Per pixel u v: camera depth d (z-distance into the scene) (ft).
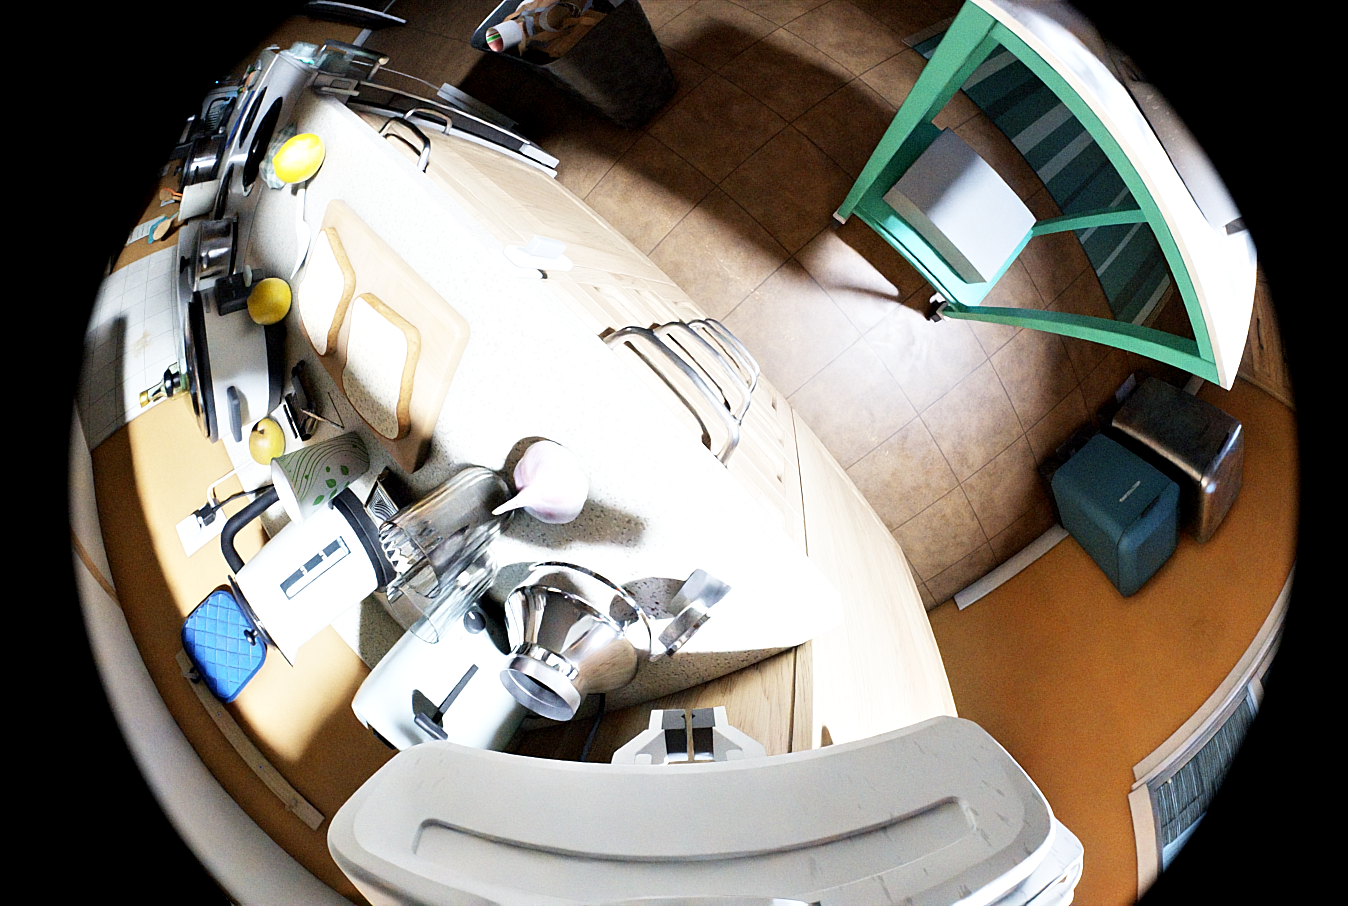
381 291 0.710
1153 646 1.223
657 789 0.271
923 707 1.330
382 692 0.755
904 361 3.090
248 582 0.703
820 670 0.870
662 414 0.810
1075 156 1.293
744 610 0.929
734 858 0.189
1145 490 1.558
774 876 0.165
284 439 1.280
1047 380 2.648
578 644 0.867
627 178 2.895
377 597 1.607
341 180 0.609
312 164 0.512
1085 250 1.831
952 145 1.391
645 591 0.981
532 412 0.821
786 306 3.168
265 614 0.720
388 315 0.695
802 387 3.469
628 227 3.136
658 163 2.769
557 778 0.279
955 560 3.812
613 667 0.910
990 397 2.955
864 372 3.246
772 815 0.226
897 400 3.269
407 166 0.629
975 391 2.985
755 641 0.972
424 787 0.224
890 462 3.552
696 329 2.263
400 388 0.775
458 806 0.214
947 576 3.929
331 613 1.035
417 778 0.232
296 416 1.076
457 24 1.734
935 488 3.528
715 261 3.129
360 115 0.794
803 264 2.953
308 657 1.142
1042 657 2.390
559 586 0.919
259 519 1.207
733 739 0.378
